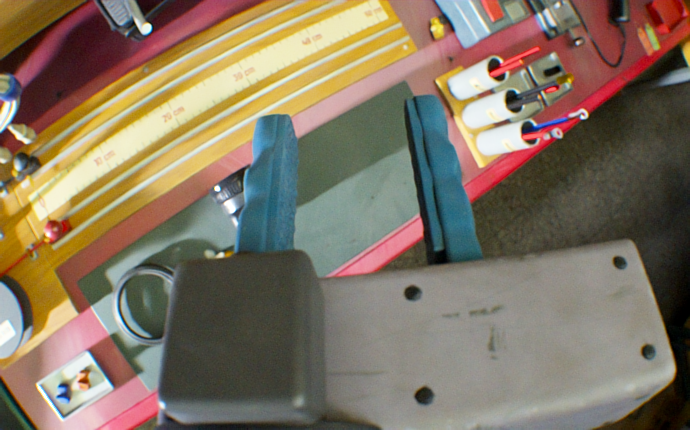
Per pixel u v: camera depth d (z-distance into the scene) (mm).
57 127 479
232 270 98
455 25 648
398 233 635
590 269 109
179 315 92
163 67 516
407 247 641
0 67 459
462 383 97
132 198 512
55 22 484
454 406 94
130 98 510
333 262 604
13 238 460
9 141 469
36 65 478
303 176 592
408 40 623
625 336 97
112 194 504
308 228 594
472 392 96
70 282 499
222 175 562
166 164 526
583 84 751
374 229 621
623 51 781
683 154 2115
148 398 528
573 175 1808
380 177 624
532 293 108
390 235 631
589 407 92
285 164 165
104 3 438
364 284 116
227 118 548
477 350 102
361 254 618
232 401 80
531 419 92
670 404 1822
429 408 95
